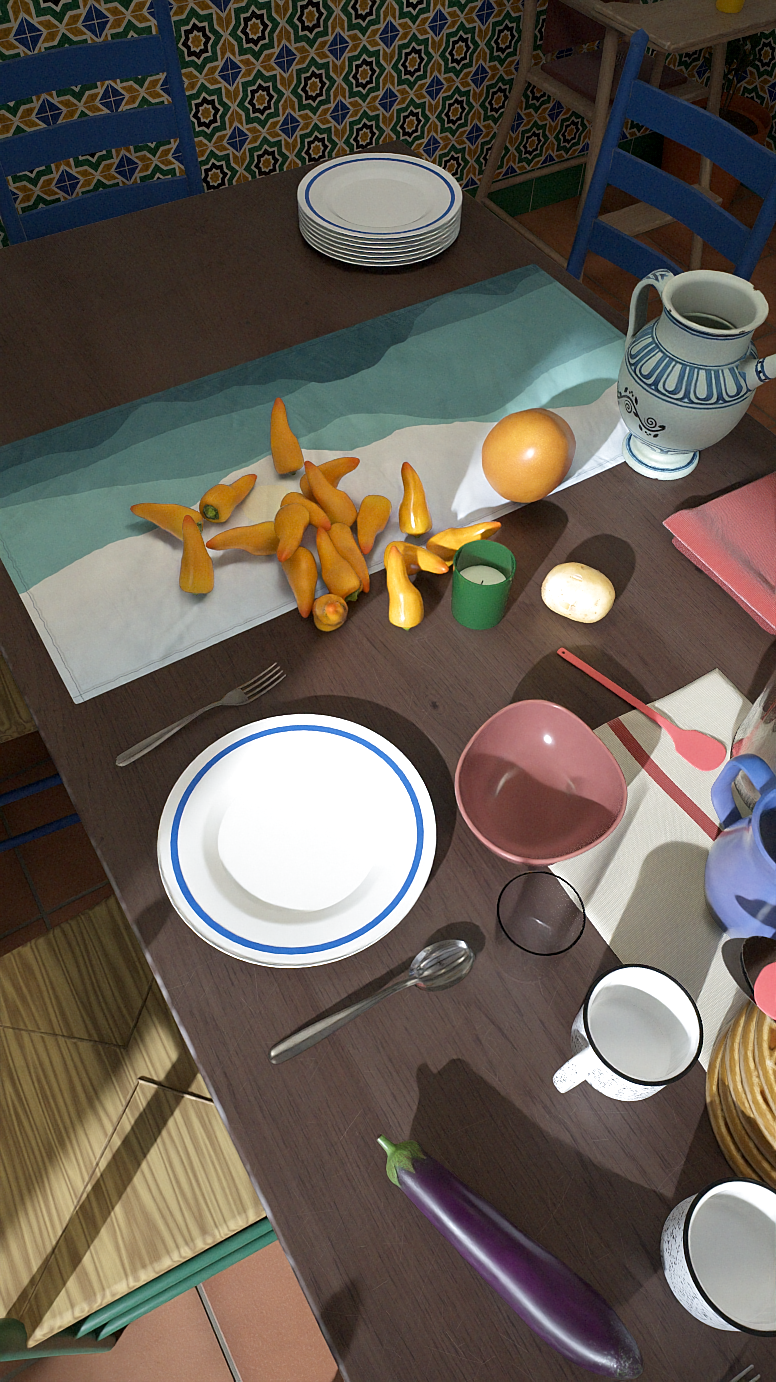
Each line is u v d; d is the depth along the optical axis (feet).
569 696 3.174
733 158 4.794
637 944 2.670
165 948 2.641
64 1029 3.458
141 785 2.944
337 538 3.415
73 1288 2.995
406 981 2.550
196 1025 2.520
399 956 2.640
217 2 6.788
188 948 2.643
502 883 2.774
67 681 3.169
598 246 5.705
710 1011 2.564
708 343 3.257
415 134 8.414
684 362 3.339
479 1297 2.176
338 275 4.636
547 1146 2.363
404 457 3.860
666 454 3.749
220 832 2.835
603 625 3.359
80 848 5.480
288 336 4.335
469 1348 2.120
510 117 7.944
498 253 4.778
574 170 9.699
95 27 6.493
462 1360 2.107
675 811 2.923
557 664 3.253
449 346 4.308
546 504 3.717
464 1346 2.122
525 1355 2.114
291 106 7.625
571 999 2.579
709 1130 2.392
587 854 2.831
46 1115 3.287
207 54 7.002
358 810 2.888
